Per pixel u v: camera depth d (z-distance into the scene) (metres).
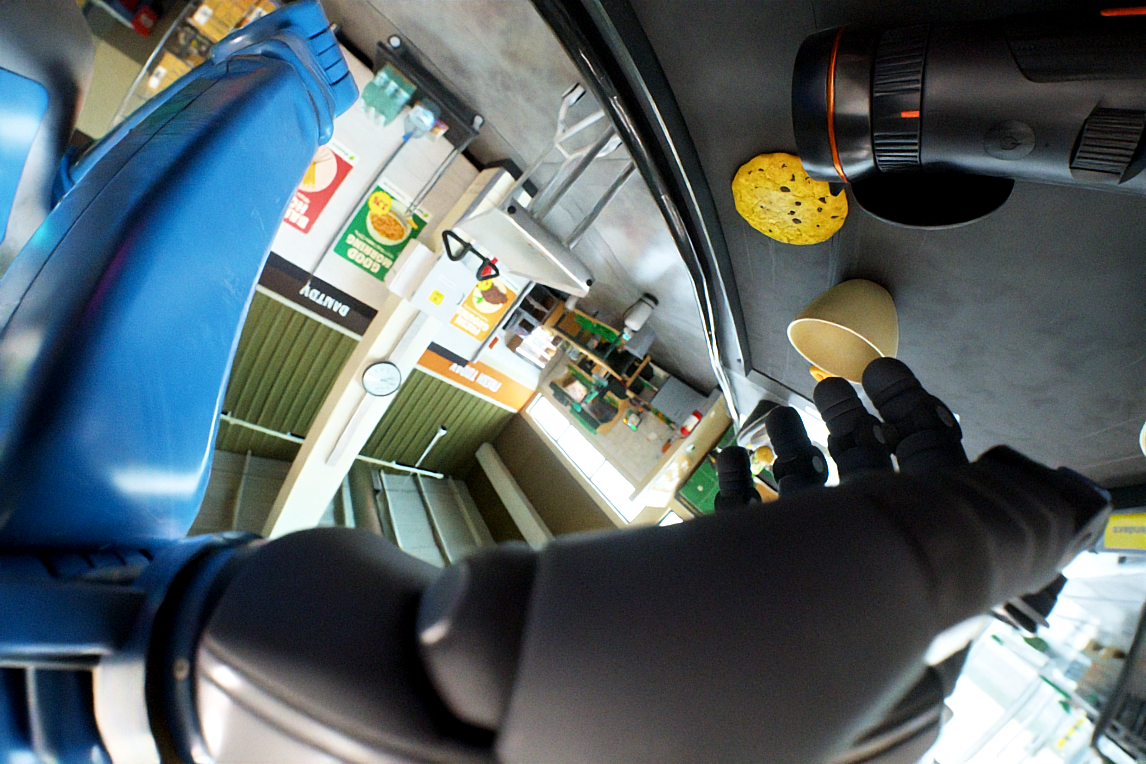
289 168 0.142
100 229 0.053
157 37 1.910
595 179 1.883
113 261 0.053
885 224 0.153
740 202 0.240
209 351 0.092
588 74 0.204
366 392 2.677
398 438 7.330
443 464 8.535
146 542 0.061
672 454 4.166
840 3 0.075
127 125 0.162
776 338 0.417
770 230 0.239
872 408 0.341
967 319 0.141
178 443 0.073
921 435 0.068
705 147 0.225
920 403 0.072
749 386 0.698
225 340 0.101
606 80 0.205
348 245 2.495
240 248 0.108
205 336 0.089
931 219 0.084
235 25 1.243
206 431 0.087
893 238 0.156
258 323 4.558
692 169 0.247
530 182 2.541
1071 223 0.053
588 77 0.207
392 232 2.643
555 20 0.169
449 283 2.512
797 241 0.227
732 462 0.138
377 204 2.455
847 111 0.081
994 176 0.057
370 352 2.561
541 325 7.055
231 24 1.217
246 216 0.110
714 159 0.230
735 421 1.058
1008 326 0.114
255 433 5.347
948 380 0.193
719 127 0.197
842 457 0.102
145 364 0.063
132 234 0.058
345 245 2.482
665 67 0.178
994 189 0.064
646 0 0.136
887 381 0.084
